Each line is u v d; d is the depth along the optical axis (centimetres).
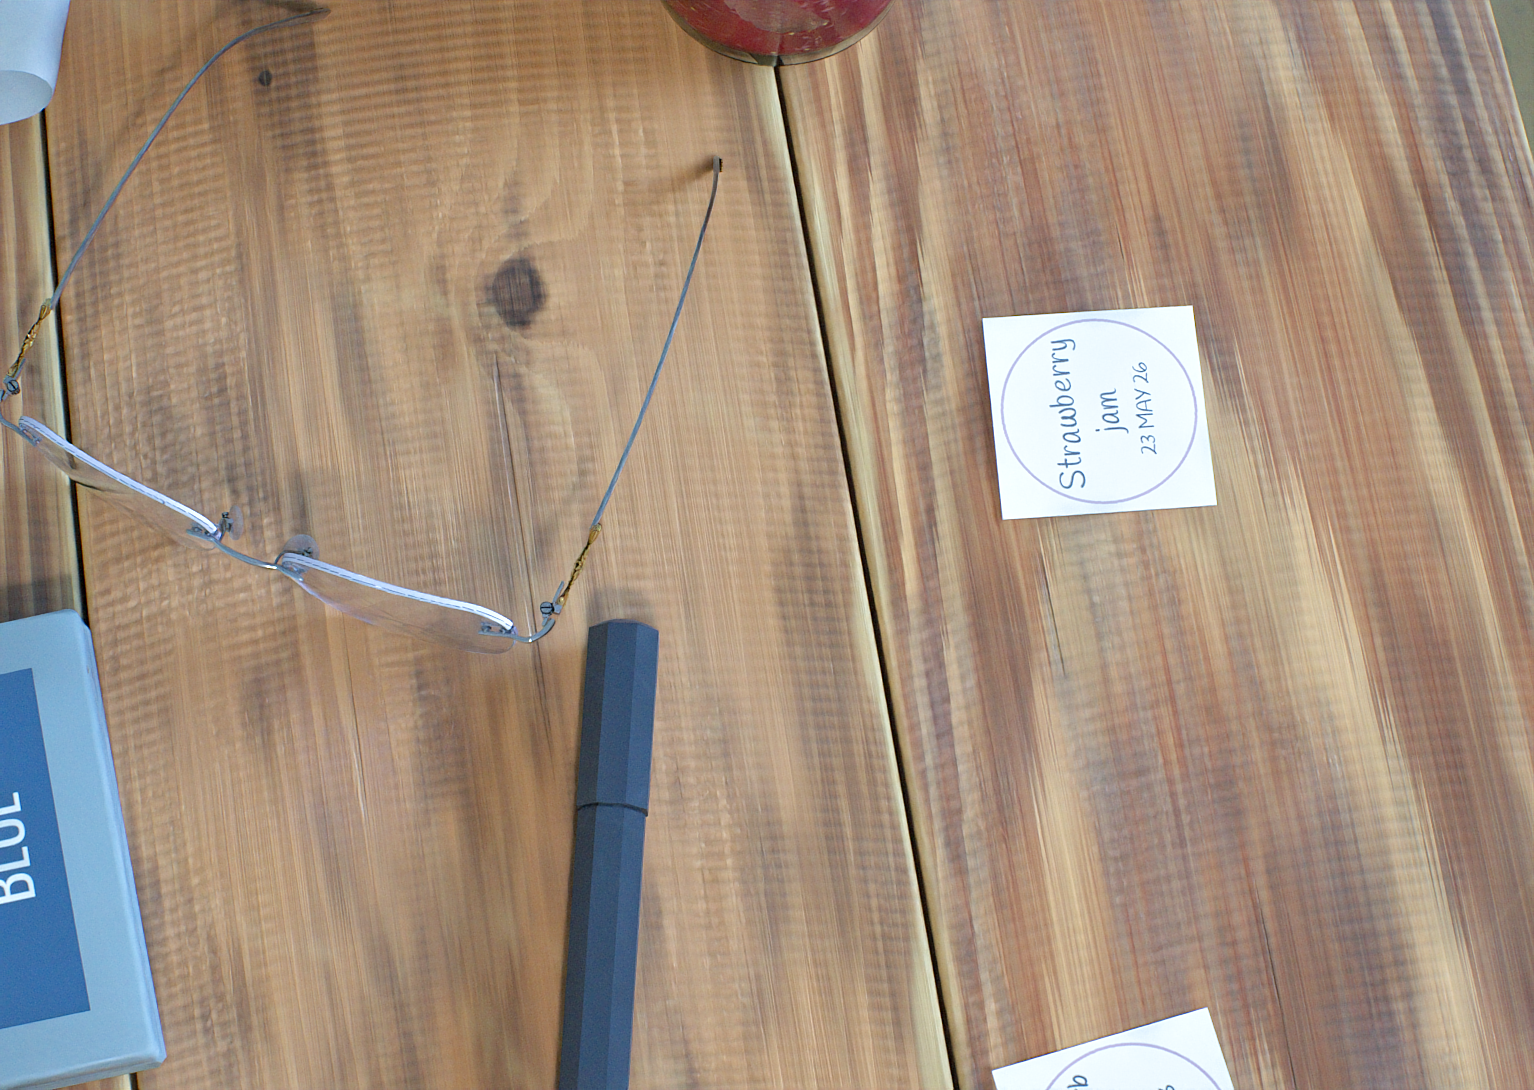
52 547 75.6
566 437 76.3
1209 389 76.6
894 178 78.4
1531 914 72.5
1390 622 74.7
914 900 72.8
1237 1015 71.8
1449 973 72.1
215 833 73.4
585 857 71.7
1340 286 77.4
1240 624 74.7
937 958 72.5
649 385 76.7
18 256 78.0
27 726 72.5
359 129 79.0
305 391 76.8
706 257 77.8
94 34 79.9
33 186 78.6
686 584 75.2
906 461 76.1
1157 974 72.1
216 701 74.4
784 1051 71.7
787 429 76.4
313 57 79.6
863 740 73.9
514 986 72.2
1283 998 71.9
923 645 74.6
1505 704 74.1
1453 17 79.7
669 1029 71.9
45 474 76.2
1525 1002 71.8
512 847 73.2
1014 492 75.7
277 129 79.0
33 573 75.4
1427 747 73.7
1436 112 78.9
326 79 79.4
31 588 75.3
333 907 72.8
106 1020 70.3
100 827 71.7
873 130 78.8
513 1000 72.1
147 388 76.8
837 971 72.2
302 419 76.5
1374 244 77.8
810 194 78.3
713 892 72.8
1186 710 74.1
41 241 78.1
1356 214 78.0
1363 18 79.7
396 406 76.6
